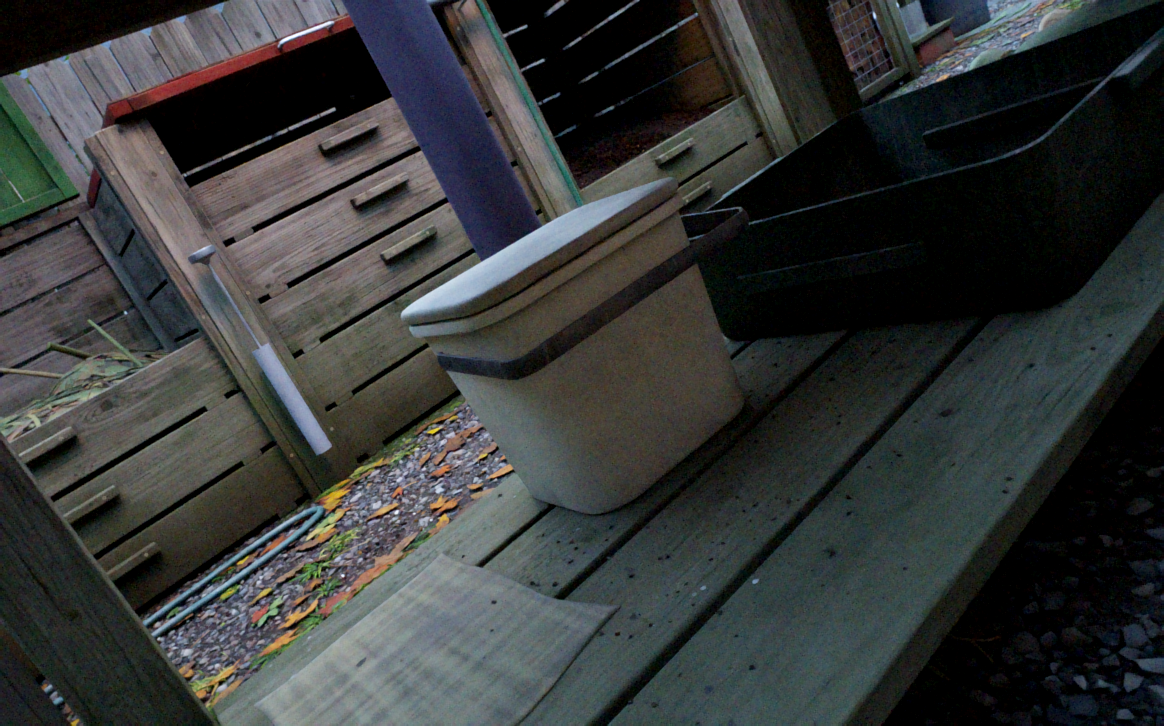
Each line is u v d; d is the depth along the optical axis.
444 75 1.121
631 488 0.642
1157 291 0.551
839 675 0.380
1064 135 0.563
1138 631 0.587
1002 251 0.594
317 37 2.019
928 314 0.676
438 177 1.177
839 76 1.130
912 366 0.625
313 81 2.475
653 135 2.931
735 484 0.593
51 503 0.645
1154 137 0.667
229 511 1.928
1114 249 0.638
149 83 2.974
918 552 0.431
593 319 0.564
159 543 1.845
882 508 0.481
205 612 1.624
